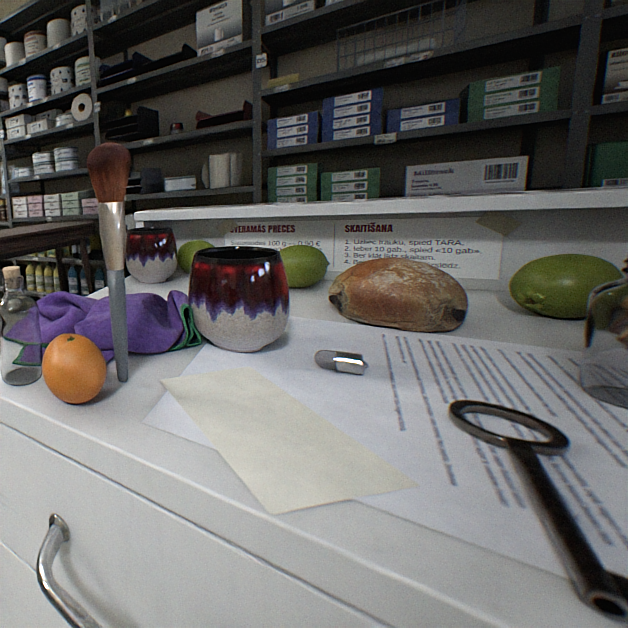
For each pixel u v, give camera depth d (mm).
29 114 3194
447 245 440
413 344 313
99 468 233
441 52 1426
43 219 2985
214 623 195
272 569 170
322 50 2029
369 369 280
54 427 255
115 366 324
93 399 276
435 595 132
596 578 123
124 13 2242
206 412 245
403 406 234
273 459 199
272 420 231
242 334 307
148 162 2816
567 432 200
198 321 335
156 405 259
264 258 301
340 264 511
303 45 2075
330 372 281
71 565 268
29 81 2877
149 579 220
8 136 3125
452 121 1451
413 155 1864
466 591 131
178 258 618
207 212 575
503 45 1464
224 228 605
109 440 229
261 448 208
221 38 1941
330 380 270
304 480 184
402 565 142
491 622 123
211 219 618
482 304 386
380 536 154
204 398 261
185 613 207
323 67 2039
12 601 335
